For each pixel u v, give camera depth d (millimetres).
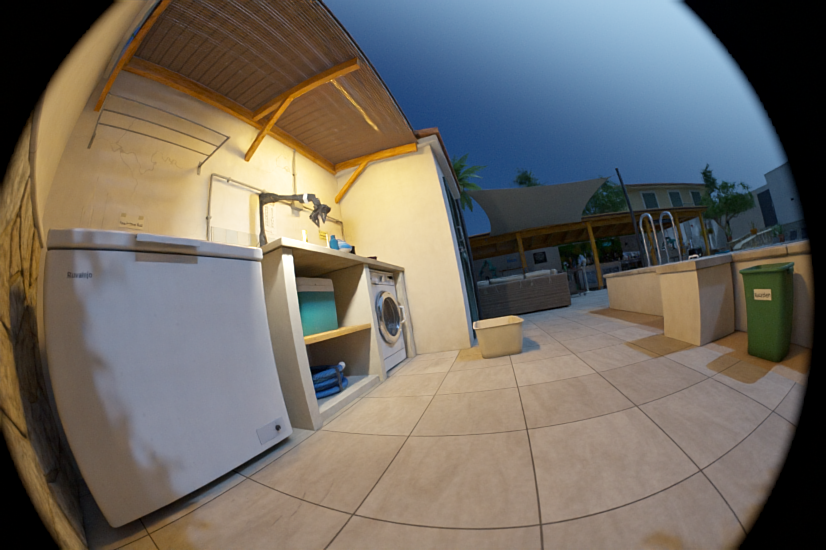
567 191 4511
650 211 5478
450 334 2506
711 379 440
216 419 659
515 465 596
